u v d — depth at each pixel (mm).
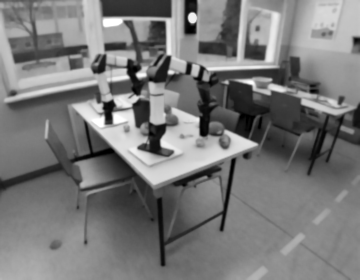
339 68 3121
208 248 1538
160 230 1225
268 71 3706
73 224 1731
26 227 1685
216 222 1751
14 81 1816
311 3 3082
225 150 1170
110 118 1531
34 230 1661
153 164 1042
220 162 1103
